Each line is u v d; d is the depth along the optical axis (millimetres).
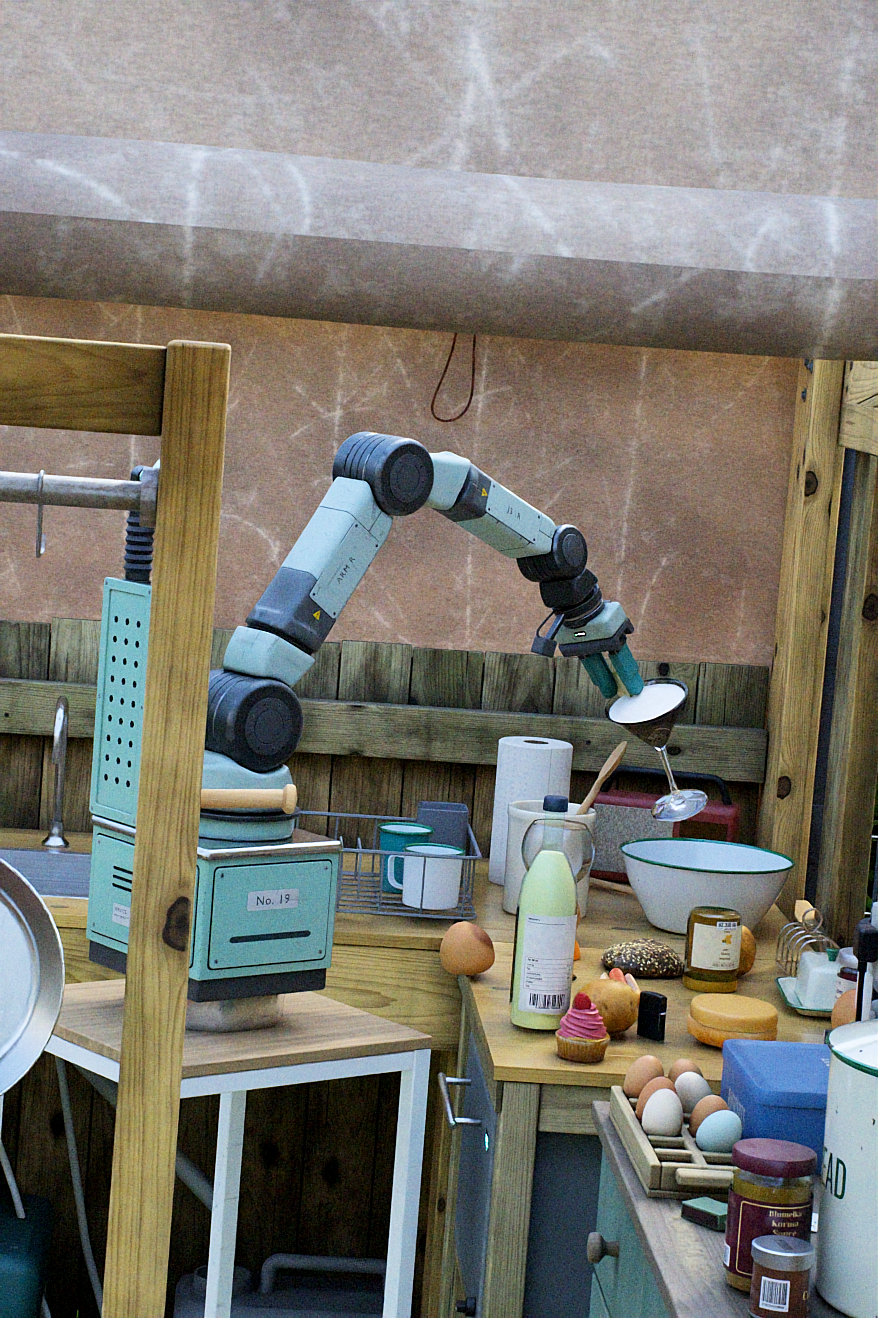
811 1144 3307
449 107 1943
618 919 4624
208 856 3696
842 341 1899
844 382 4840
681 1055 3800
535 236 1868
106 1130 5084
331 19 1934
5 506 4993
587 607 4128
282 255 1862
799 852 4930
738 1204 2878
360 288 1873
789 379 5021
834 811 4829
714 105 1951
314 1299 4691
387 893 4691
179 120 1937
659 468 5028
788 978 4225
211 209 1855
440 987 4405
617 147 1951
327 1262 4702
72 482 2237
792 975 4320
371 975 4399
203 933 3711
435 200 1870
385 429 5000
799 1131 3304
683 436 5023
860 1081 2823
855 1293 2833
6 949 2225
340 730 4982
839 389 4846
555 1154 3747
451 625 5046
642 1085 3432
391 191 1869
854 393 4753
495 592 5041
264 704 3767
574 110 1947
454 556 5031
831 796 4861
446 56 1940
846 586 4857
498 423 5008
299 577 3826
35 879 4813
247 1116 5092
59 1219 5099
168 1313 5125
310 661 3822
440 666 5019
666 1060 3769
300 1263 4700
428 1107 4959
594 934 4499
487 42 1940
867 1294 2822
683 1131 3308
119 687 3840
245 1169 5102
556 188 1885
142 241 1858
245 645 3808
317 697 5017
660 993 4139
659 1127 3284
